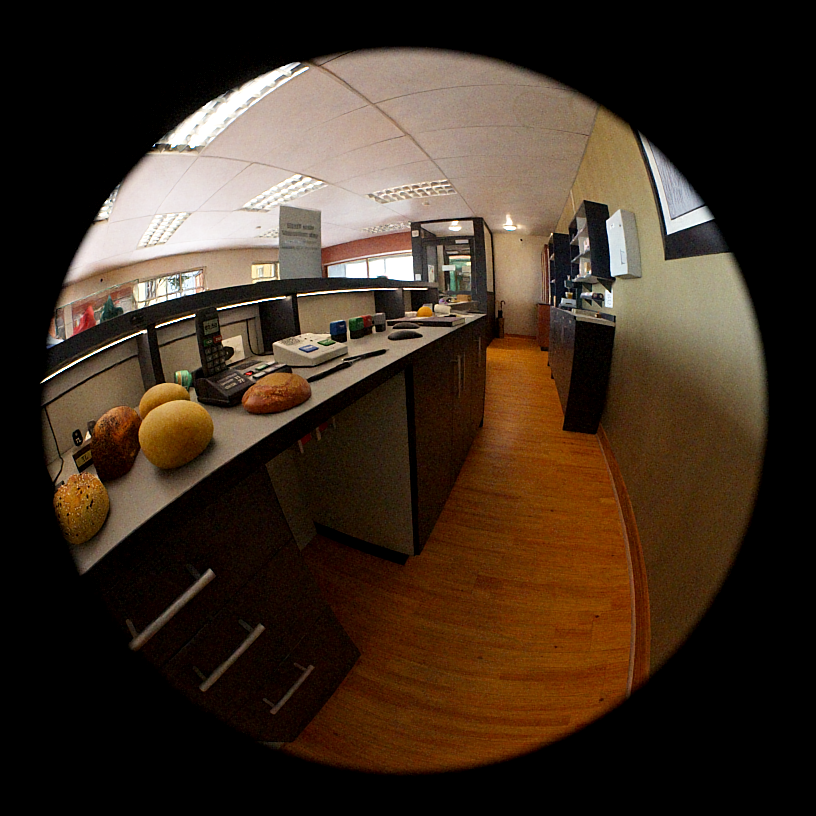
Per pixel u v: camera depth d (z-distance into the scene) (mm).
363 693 507
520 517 1238
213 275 3921
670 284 655
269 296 701
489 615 780
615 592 697
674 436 704
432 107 965
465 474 1612
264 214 2844
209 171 1175
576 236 1720
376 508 954
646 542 736
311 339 679
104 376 351
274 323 816
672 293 656
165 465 213
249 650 244
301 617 368
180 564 183
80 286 1311
